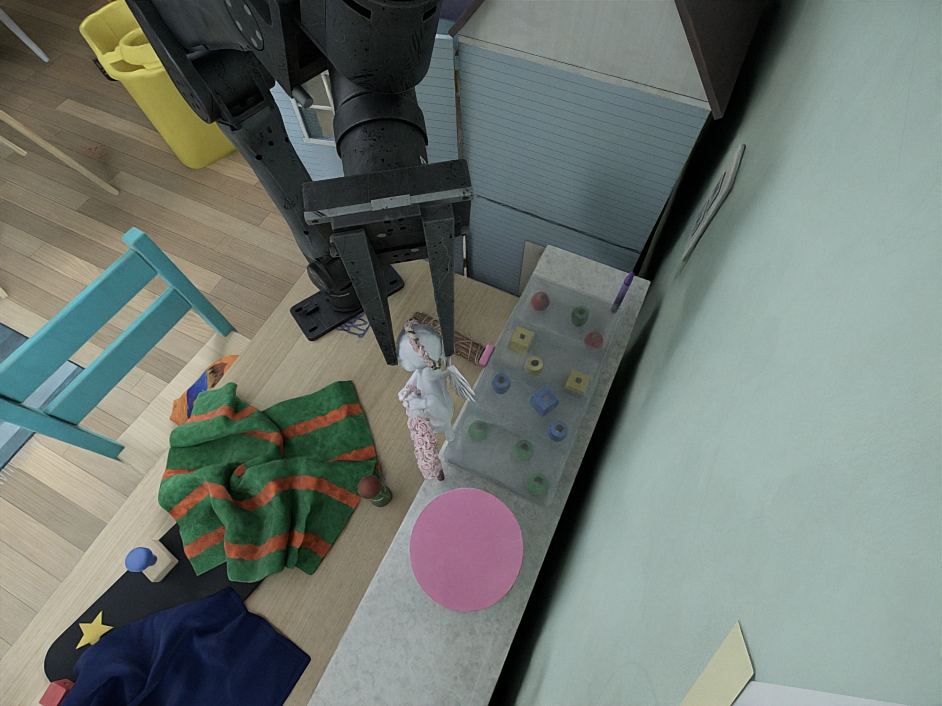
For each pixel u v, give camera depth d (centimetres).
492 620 44.3
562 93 60.9
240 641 57.8
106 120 211.9
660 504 25.5
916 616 8.3
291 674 56.5
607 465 48.5
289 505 62.7
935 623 7.9
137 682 54.6
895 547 9.3
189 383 107.0
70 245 179.9
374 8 22.4
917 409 10.3
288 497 62.9
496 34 58.4
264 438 68.2
